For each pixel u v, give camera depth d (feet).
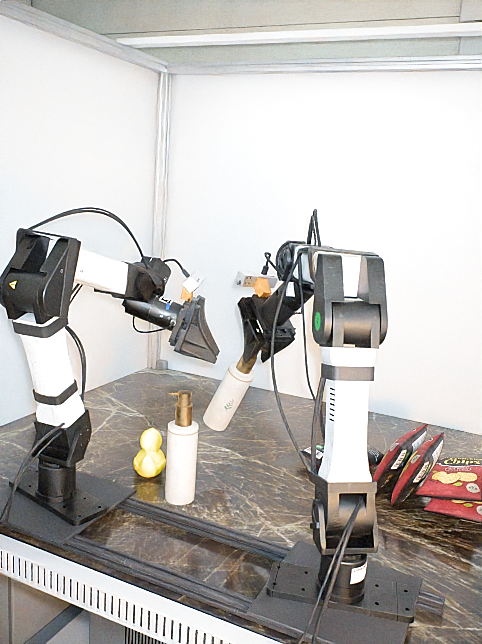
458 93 4.783
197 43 4.882
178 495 3.638
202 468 4.153
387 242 5.200
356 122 5.149
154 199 5.990
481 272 4.922
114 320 5.717
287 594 2.730
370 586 2.819
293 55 6.284
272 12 6.304
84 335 5.350
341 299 2.712
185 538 3.312
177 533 3.354
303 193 5.444
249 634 2.642
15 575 3.112
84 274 3.279
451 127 4.844
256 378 5.943
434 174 4.954
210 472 4.103
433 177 4.961
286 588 2.762
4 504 3.359
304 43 6.216
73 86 4.768
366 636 2.542
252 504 3.722
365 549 2.700
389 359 5.356
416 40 5.759
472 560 3.297
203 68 5.554
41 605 6.080
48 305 2.947
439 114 4.866
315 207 5.418
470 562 3.277
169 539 3.292
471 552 3.373
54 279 2.960
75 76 4.771
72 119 4.813
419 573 3.147
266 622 2.673
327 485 2.671
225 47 6.588
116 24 7.118
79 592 2.937
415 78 4.898
